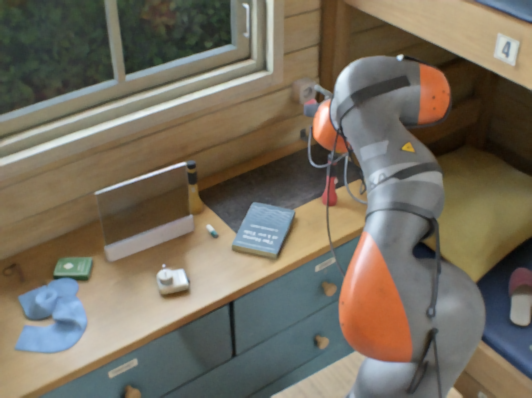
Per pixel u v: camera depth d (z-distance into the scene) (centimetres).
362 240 107.2
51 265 167.1
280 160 206.5
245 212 185.2
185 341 158.3
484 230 212.4
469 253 208.2
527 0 147.6
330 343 203.2
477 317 99.3
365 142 113.4
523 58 142.8
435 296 96.8
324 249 174.5
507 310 201.0
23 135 157.3
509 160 272.9
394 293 98.4
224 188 194.4
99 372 145.0
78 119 163.6
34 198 166.6
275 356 187.2
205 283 162.5
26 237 171.0
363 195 192.1
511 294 203.1
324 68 203.0
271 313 174.7
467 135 278.5
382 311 98.1
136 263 168.1
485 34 149.2
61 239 175.5
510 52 144.9
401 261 101.2
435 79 117.5
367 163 113.5
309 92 205.1
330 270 181.6
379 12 176.2
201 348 163.7
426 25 163.7
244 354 176.9
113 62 157.3
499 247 211.2
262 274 165.2
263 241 172.5
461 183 230.7
